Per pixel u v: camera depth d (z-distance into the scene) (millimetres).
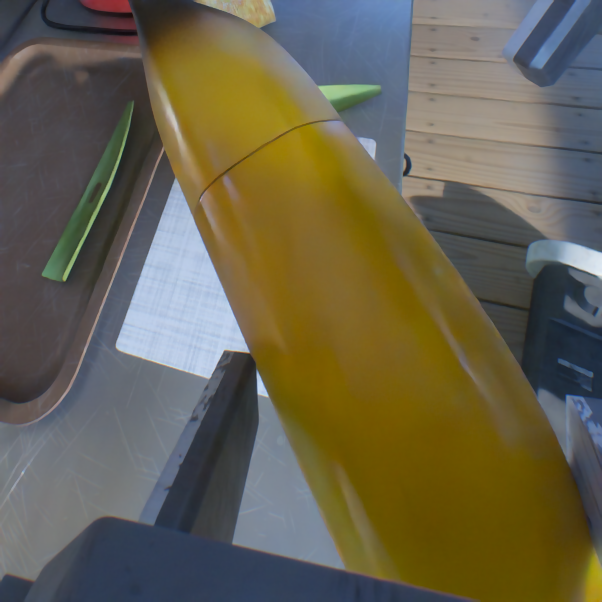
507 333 1151
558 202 1312
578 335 972
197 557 70
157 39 176
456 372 108
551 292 1025
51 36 773
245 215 132
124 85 672
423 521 98
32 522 396
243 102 147
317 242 124
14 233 561
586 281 1009
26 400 438
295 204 129
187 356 450
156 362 452
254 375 131
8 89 706
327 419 110
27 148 636
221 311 468
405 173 1004
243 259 129
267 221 129
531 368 964
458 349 111
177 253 512
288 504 373
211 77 155
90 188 578
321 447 110
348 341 113
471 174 1405
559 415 902
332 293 118
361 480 104
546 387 931
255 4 668
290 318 119
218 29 168
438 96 1586
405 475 101
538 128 1453
